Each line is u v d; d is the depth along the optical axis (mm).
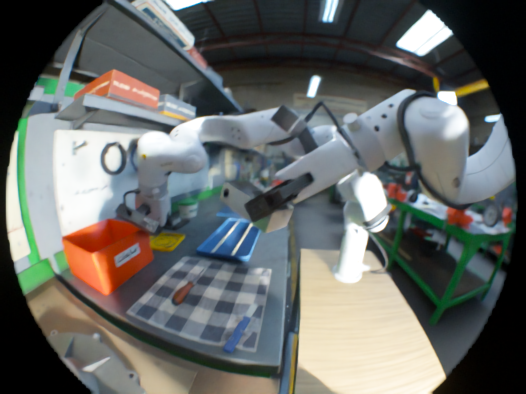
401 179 5128
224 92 1076
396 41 2443
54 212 292
